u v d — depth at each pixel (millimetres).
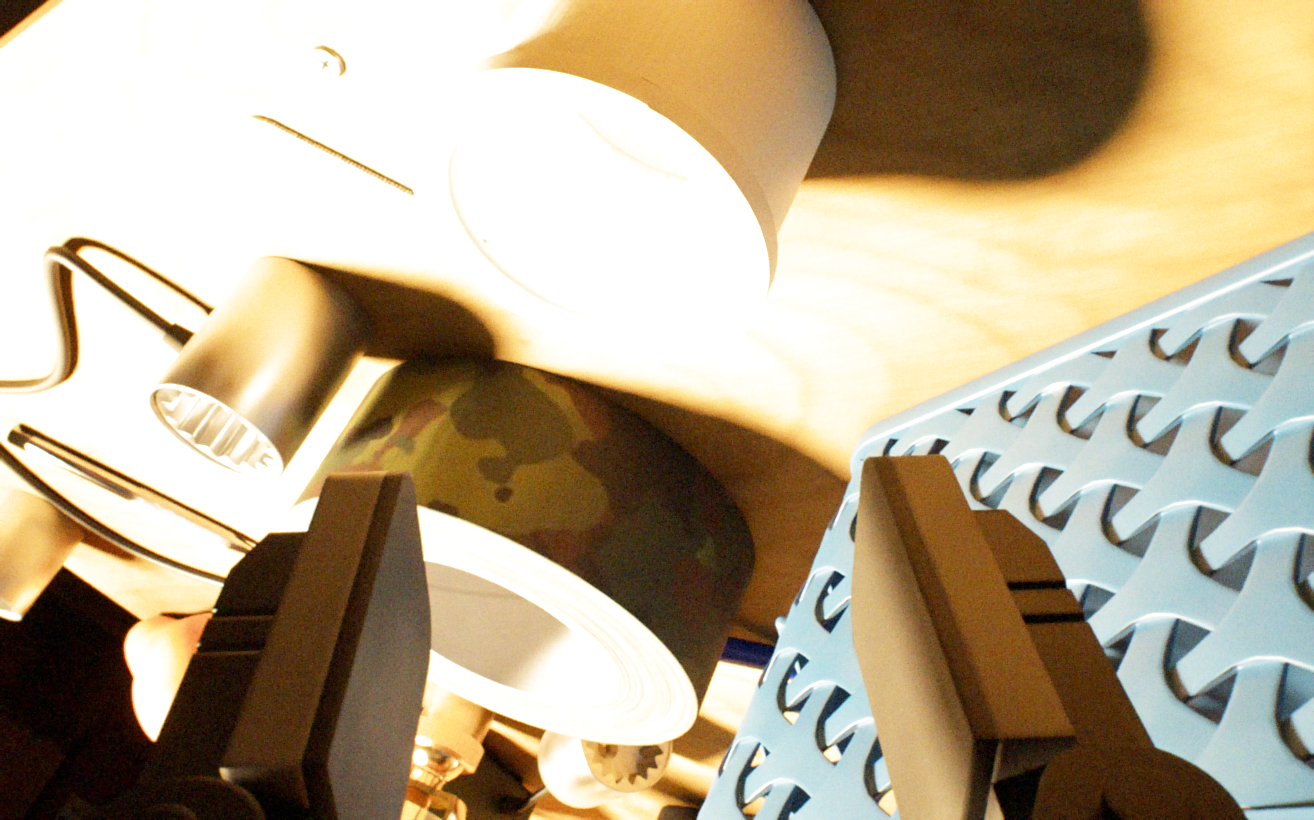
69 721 2440
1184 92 193
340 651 85
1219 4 180
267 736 78
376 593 92
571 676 379
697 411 315
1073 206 219
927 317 255
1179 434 199
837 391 287
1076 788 72
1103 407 223
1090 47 193
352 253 316
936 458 106
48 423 494
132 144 314
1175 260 220
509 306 224
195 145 305
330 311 327
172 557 572
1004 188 221
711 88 184
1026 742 77
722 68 187
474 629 392
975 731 77
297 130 285
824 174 235
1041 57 198
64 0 281
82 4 277
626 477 317
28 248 381
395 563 100
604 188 237
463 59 247
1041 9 191
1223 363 201
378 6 244
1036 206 222
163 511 507
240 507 489
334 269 326
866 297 258
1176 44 187
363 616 88
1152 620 177
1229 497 180
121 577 629
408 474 107
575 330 222
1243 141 196
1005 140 213
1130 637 311
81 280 385
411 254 307
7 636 2682
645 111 174
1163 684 165
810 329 273
